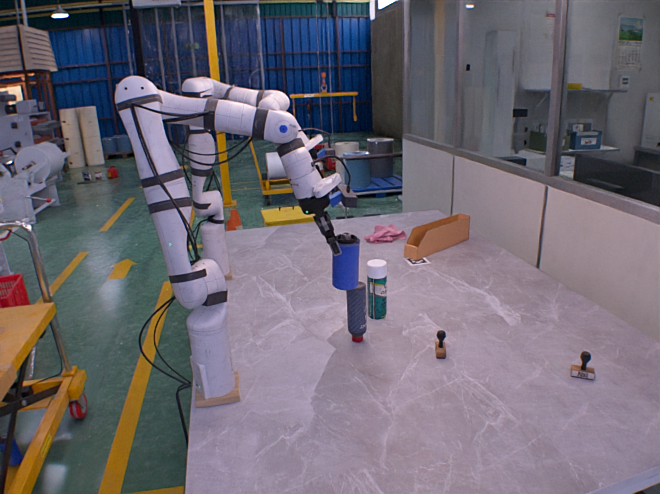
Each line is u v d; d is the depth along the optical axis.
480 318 1.434
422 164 3.162
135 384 2.353
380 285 1.409
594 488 0.793
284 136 0.997
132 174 8.543
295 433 0.982
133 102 0.892
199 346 1.032
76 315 3.114
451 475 0.853
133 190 7.117
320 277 1.786
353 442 0.951
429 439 0.949
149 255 4.243
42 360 2.567
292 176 1.056
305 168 1.048
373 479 0.854
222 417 1.035
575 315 1.419
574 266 1.743
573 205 1.713
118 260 4.142
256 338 1.368
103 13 11.473
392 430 0.981
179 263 0.960
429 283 1.698
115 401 2.217
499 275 1.741
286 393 1.116
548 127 1.805
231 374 1.096
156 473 1.776
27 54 7.358
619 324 1.349
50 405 1.931
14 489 1.408
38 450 1.593
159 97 0.933
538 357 1.214
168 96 0.990
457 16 2.419
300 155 1.037
